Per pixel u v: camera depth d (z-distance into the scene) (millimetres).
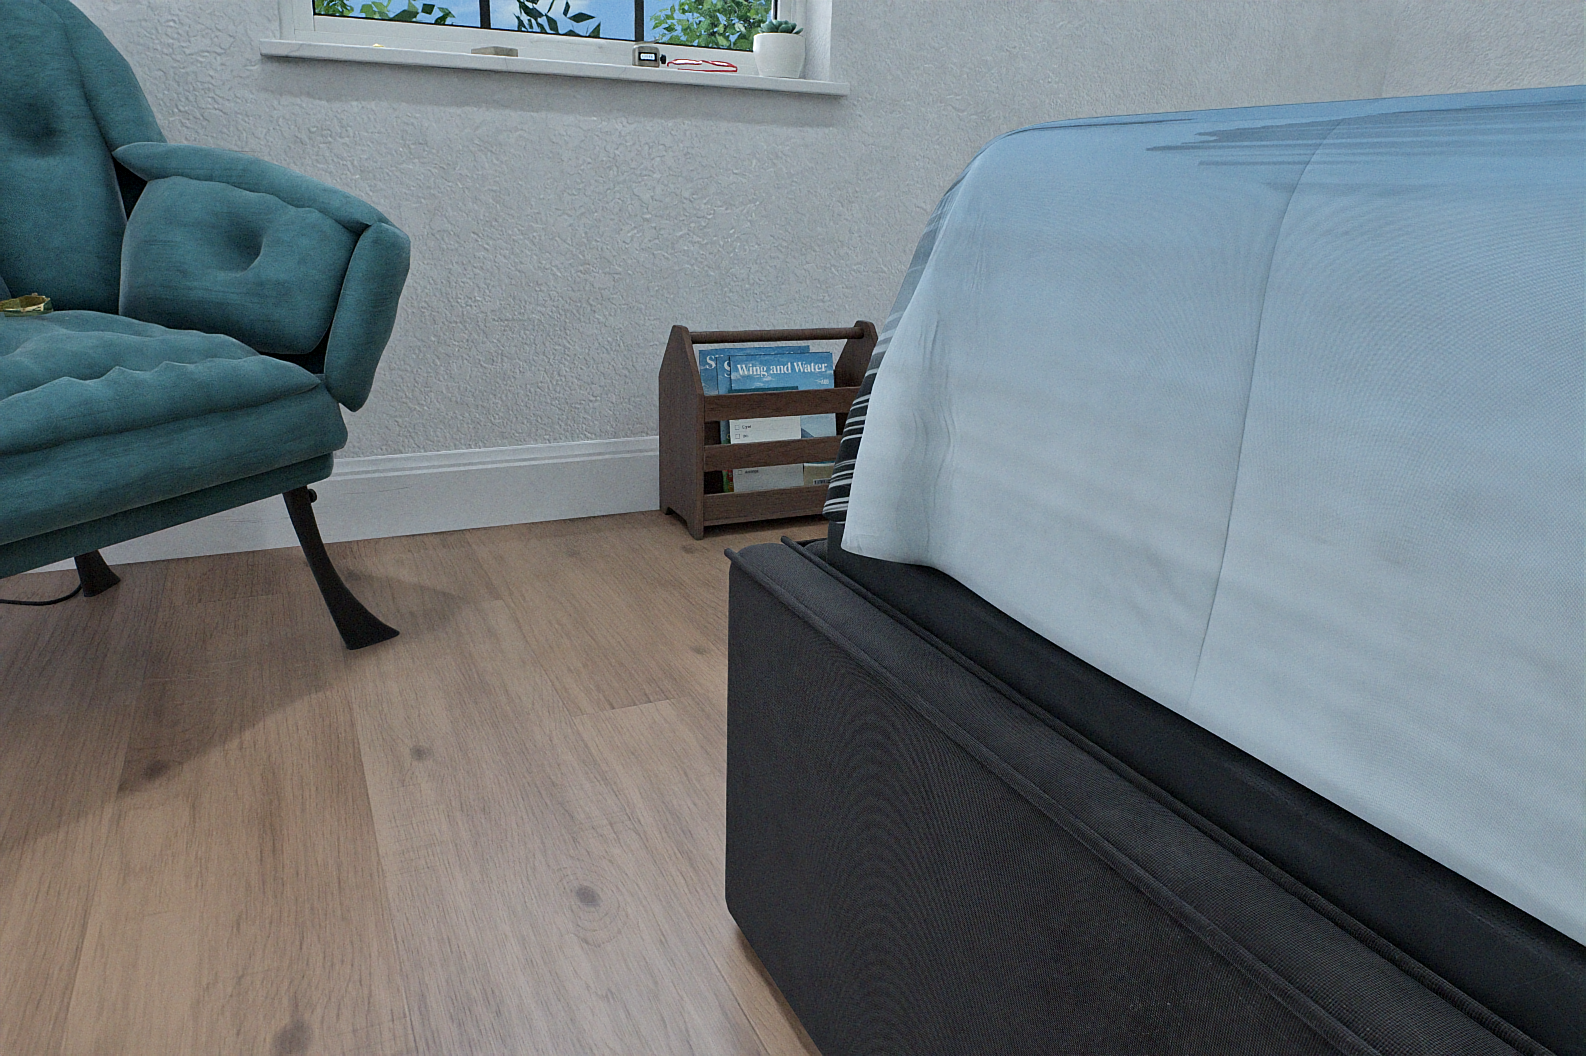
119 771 1082
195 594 1551
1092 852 444
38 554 948
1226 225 430
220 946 839
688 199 1900
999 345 571
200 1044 742
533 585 1627
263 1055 735
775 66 1899
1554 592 327
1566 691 326
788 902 748
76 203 1276
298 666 1331
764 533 1910
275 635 1420
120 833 980
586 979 818
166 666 1319
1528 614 335
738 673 788
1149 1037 421
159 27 1499
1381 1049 333
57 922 859
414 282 1744
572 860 964
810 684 675
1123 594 494
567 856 969
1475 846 352
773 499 1900
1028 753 501
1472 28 2341
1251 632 433
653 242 1896
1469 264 342
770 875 773
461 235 1754
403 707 1236
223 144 1574
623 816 1034
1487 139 349
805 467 1974
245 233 1233
